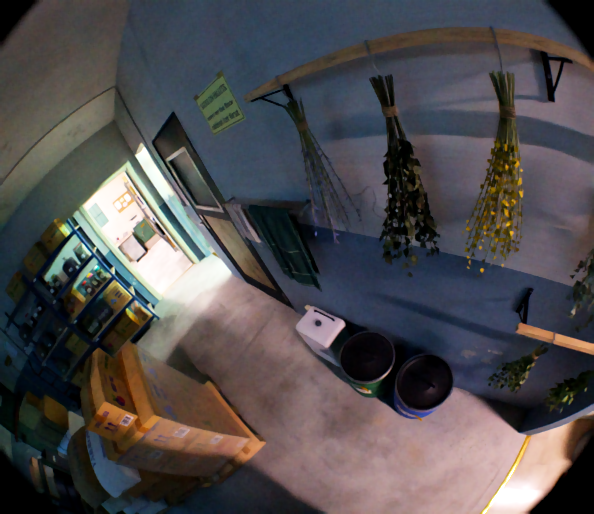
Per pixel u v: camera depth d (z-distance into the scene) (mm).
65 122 1108
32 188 1445
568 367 263
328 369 1565
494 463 435
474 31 111
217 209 1591
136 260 5209
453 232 494
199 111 856
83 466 445
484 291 516
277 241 1027
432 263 617
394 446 923
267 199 1025
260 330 2120
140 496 585
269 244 1150
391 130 319
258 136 750
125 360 1000
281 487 904
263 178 924
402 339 1089
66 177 1864
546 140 178
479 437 663
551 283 301
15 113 354
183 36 535
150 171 2728
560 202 210
